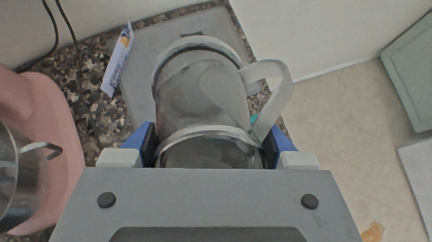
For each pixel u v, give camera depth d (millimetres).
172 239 58
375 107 1617
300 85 1574
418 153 1386
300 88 1571
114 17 527
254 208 82
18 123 459
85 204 79
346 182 1521
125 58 514
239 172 94
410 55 1355
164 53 161
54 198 449
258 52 979
